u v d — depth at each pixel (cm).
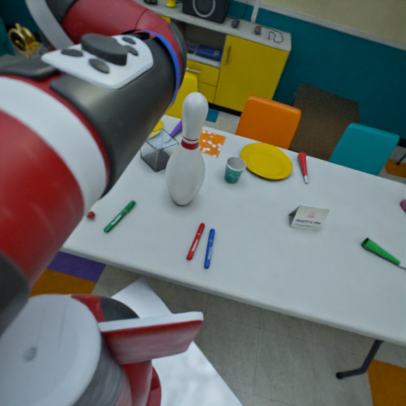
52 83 13.4
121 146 16.5
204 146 109.6
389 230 98.1
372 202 106.9
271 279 75.5
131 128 17.7
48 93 13.1
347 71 255.5
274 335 137.4
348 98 273.9
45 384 15.4
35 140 11.3
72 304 18.6
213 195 92.5
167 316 24.0
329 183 109.6
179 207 86.2
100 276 140.3
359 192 109.6
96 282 137.8
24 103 11.9
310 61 255.9
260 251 81.0
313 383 126.0
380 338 72.6
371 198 108.5
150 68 22.1
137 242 75.1
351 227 95.3
